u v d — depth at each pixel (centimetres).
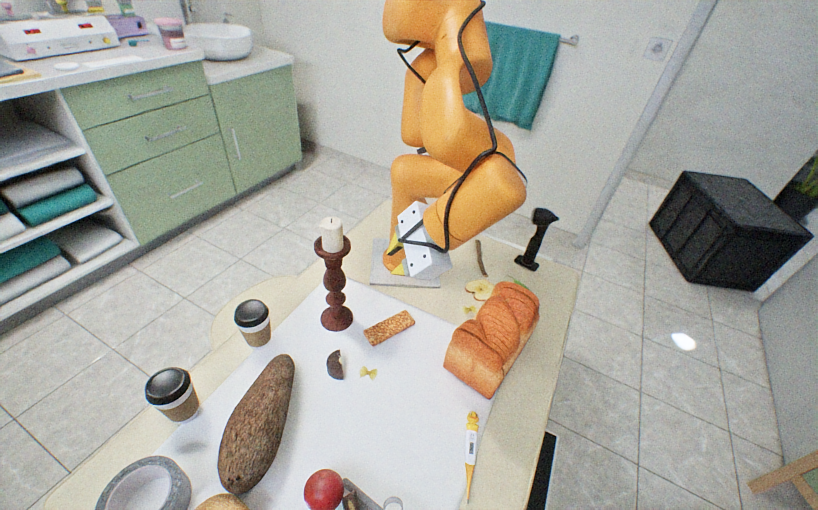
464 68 50.0
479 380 71.2
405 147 250.8
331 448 63.7
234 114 199.0
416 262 54.1
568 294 98.1
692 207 216.5
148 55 155.3
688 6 148.0
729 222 187.3
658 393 155.4
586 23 166.7
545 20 173.4
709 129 264.1
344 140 273.5
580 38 170.8
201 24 204.5
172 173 180.6
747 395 158.5
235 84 192.6
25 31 134.7
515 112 193.8
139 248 187.2
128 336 154.0
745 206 199.7
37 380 136.7
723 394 157.8
